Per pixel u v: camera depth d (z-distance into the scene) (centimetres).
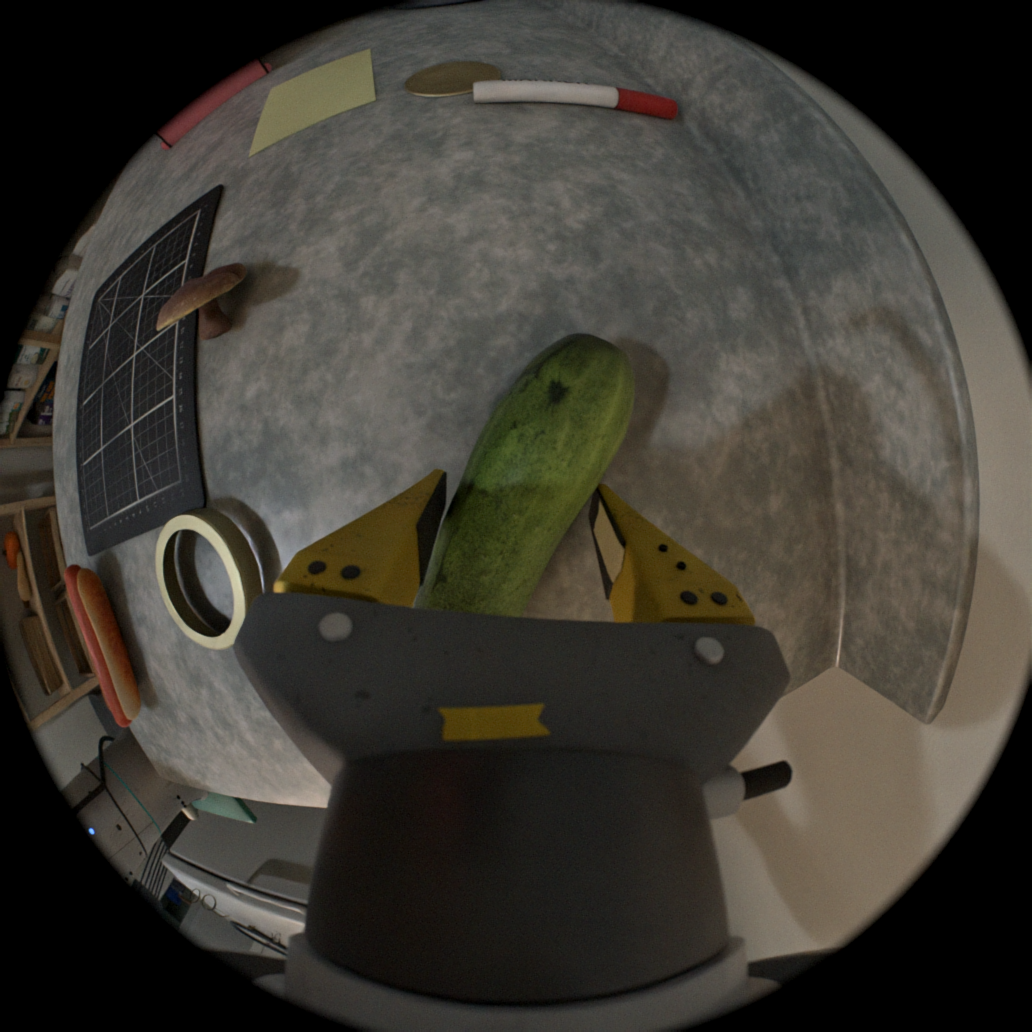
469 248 14.8
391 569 8.3
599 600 17.3
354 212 14.0
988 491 6.7
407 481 16.1
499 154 13.9
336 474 15.9
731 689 5.4
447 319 15.3
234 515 15.8
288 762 17.9
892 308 8.8
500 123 13.4
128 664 15.7
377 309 15.0
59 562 72.4
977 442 7.0
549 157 14.0
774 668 5.9
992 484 6.4
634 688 5.4
